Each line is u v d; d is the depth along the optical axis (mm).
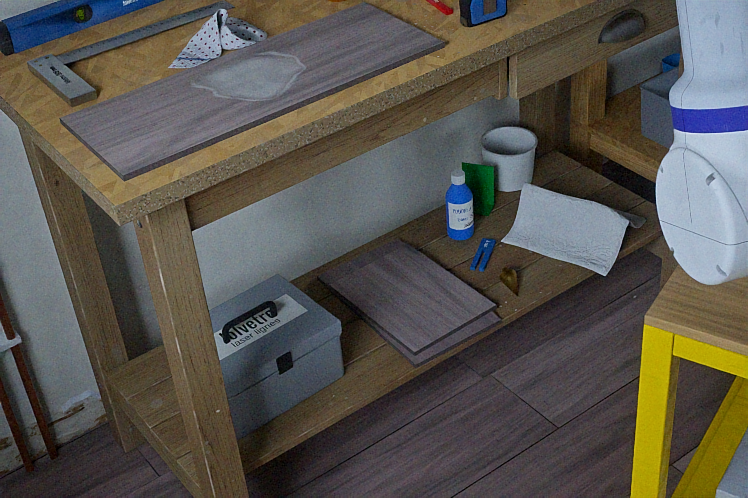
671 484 2067
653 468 1569
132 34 1766
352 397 2004
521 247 2318
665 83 2640
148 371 2103
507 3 1761
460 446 2184
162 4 1864
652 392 1491
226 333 1937
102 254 2132
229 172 1465
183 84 1610
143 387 2069
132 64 1694
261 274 2398
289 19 1777
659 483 1584
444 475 2128
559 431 2195
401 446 2197
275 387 1940
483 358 2380
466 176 2426
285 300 2031
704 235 1224
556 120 2754
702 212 1216
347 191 2440
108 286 2173
